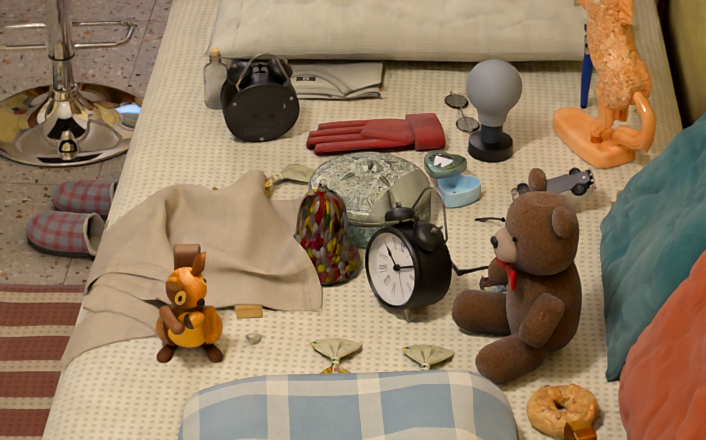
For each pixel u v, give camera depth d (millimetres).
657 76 3087
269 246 2586
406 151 2840
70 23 3954
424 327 2446
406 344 2413
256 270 2501
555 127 2888
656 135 2901
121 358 2373
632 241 2418
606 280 2445
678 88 3422
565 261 2274
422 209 2617
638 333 2325
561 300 2304
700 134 2424
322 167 2668
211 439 2125
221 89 2831
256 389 2186
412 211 2442
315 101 2971
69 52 3983
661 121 2947
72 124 4021
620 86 2706
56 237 3635
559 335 2331
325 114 2935
